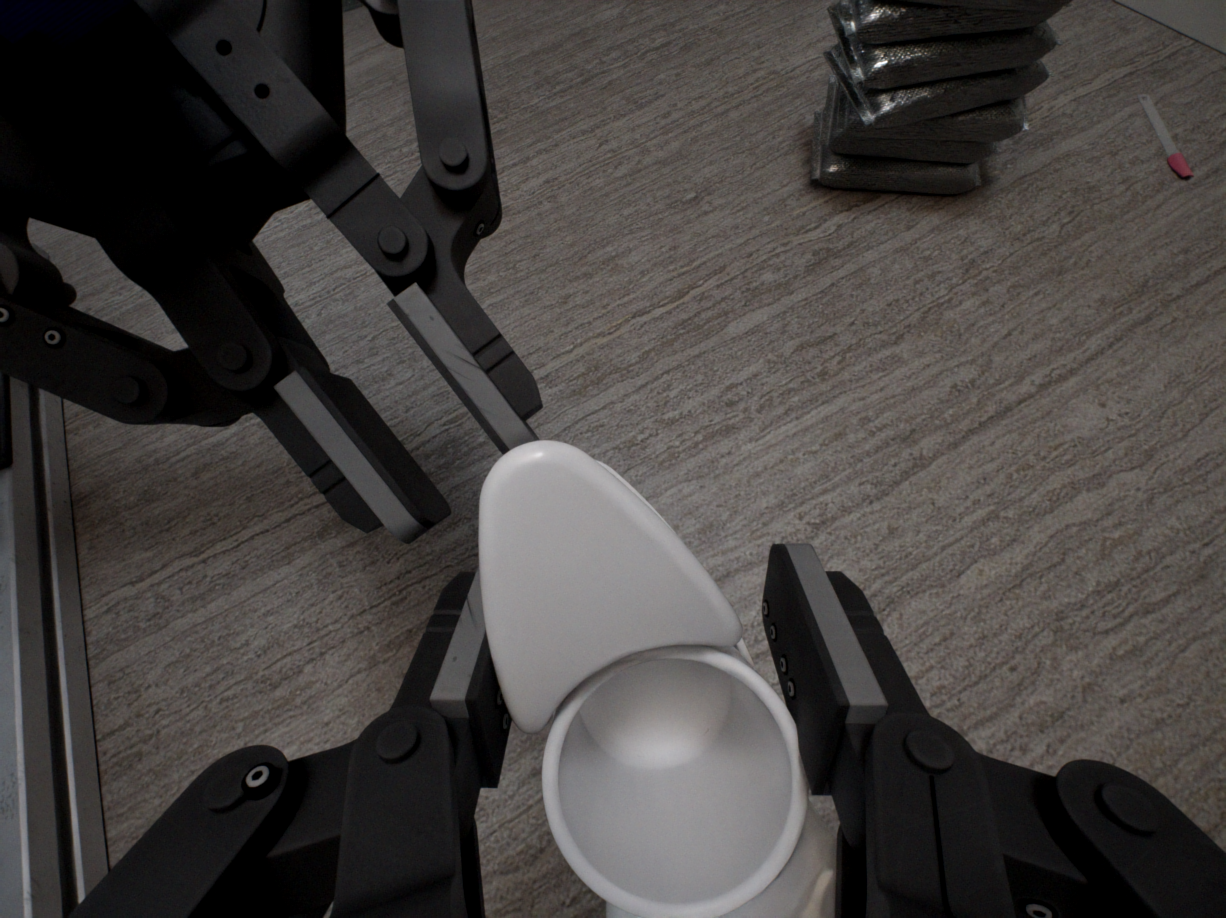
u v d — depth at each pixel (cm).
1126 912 5.2
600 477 7.2
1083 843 5.6
